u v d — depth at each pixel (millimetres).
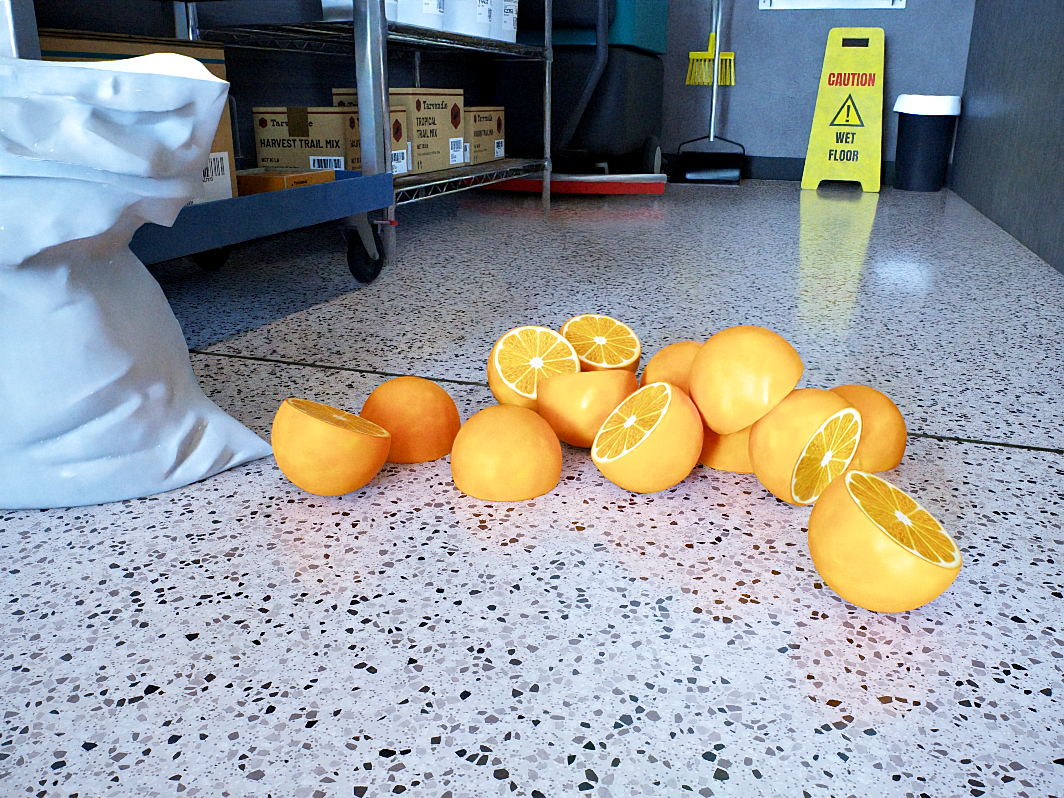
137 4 1612
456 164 2268
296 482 698
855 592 537
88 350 658
